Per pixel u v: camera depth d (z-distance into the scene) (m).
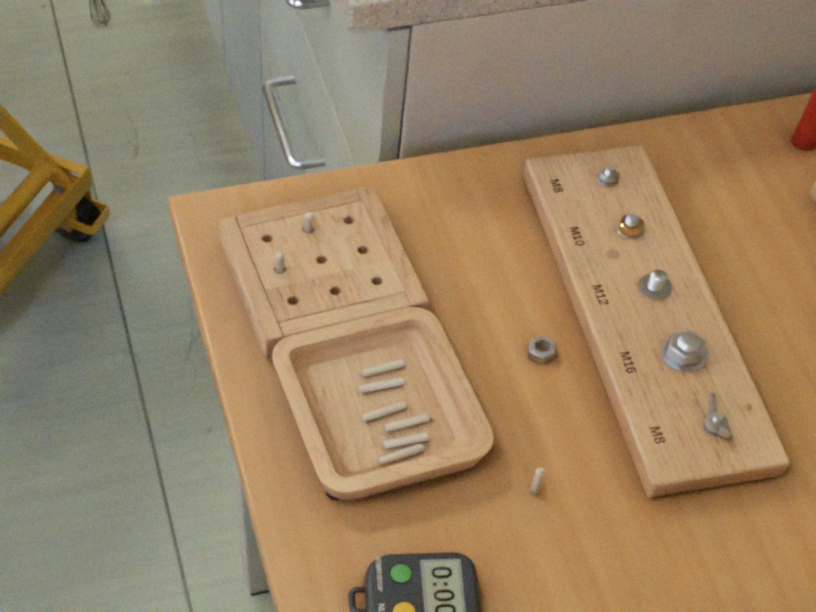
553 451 0.988
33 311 1.921
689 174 1.153
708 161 1.163
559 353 1.039
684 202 1.134
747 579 0.937
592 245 1.070
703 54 1.178
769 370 1.040
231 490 1.773
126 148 2.108
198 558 1.715
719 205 1.134
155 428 1.821
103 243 1.998
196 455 1.801
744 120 1.193
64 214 1.879
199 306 1.047
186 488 1.772
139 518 1.743
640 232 1.078
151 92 2.180
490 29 1.083
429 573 0.906
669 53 1.165
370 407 0.984
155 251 1.994
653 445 0.967
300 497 0.956
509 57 1.117
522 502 0.963
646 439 0.969
